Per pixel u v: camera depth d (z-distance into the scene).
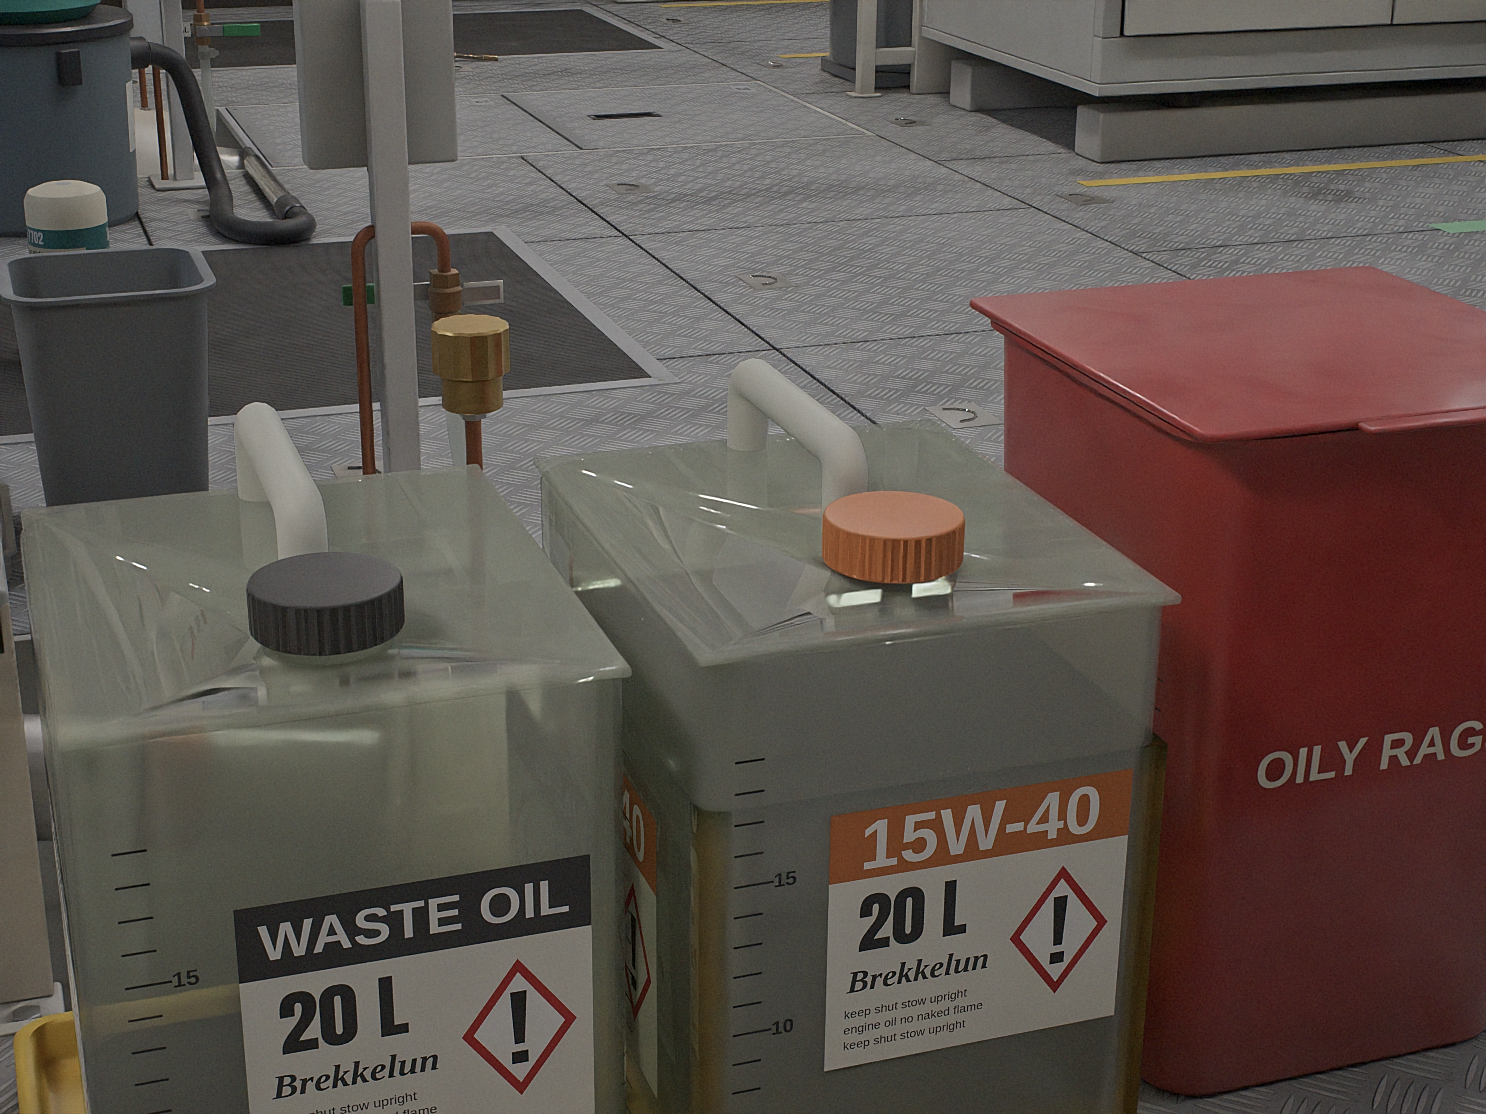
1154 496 1.177
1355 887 1.257
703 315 2.873
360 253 1.946
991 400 2.540
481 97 4.380
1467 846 1.274
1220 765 1.194
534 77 4.610
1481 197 3.593
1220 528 1.141
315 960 0.939
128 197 3.329
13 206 3.216
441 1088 0.981
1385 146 3.992
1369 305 1.335
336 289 2.974
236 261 3.113
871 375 2.628
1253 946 1.248
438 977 0.961
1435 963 1.301
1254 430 1.107
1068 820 1.045
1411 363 1.220
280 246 3.199
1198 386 1.176
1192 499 1.144
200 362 2.052
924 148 3.934
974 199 3.544
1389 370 1.207
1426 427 1.124
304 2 1.880
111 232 3.276
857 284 3.030
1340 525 1.158
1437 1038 1.325
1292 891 1.242
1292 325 1.291
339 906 0.934
